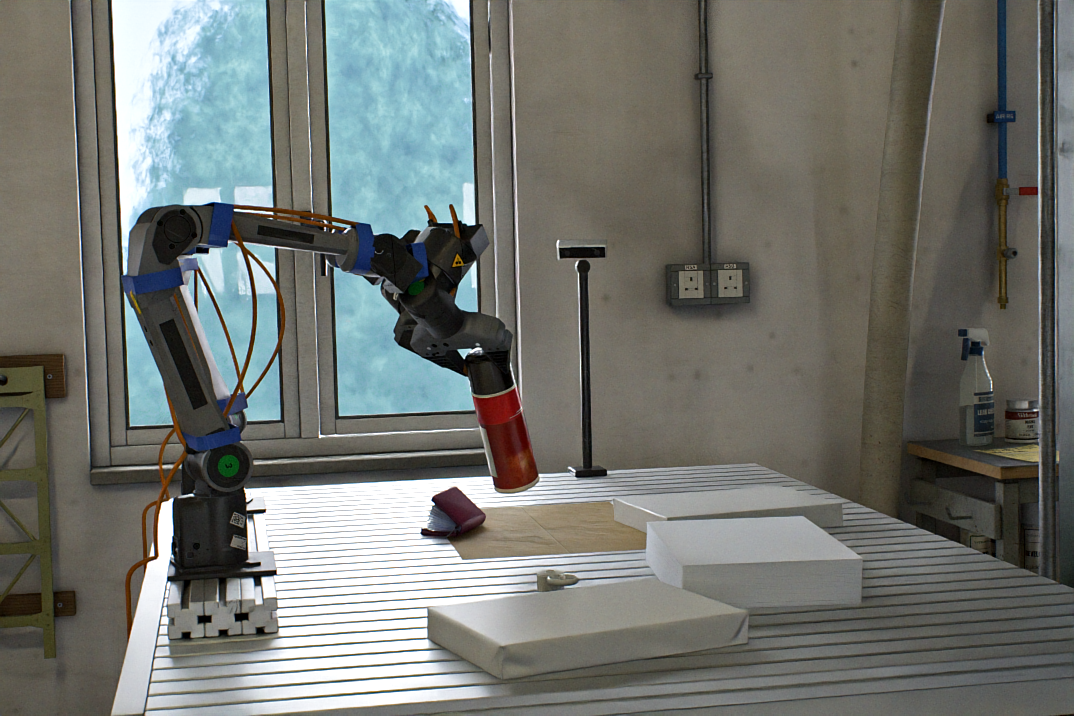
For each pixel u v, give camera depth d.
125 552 3.399
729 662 1.622
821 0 3.633
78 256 3.343
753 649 1.673
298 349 3.491
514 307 3.580
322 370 3.516
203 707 1.507
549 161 3.530
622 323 3.586
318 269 3.500
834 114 3.656
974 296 3.753
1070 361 2.396
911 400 3.737
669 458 3.628
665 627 1.652
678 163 3.589
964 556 2.129
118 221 3.411
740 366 3.648
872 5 3.658
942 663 1.606
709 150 3.576
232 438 1.920
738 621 1.690
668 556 1.958
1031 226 3.771
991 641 1.680
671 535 2.044
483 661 1.612
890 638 1.703
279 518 2.567
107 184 3.400
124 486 3.390
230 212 1.902
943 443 3.614
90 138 3.376
